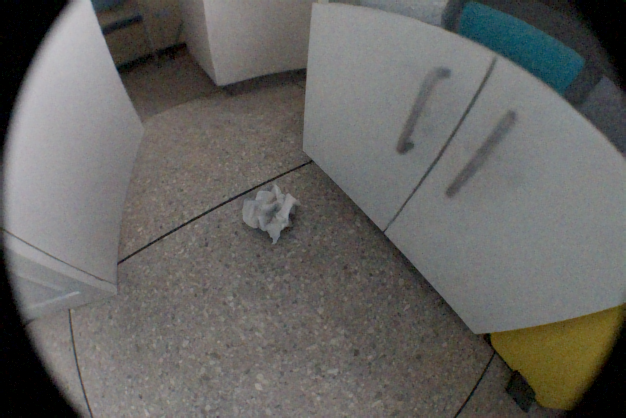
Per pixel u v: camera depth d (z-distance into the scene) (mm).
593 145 64
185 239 351
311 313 307
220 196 423
